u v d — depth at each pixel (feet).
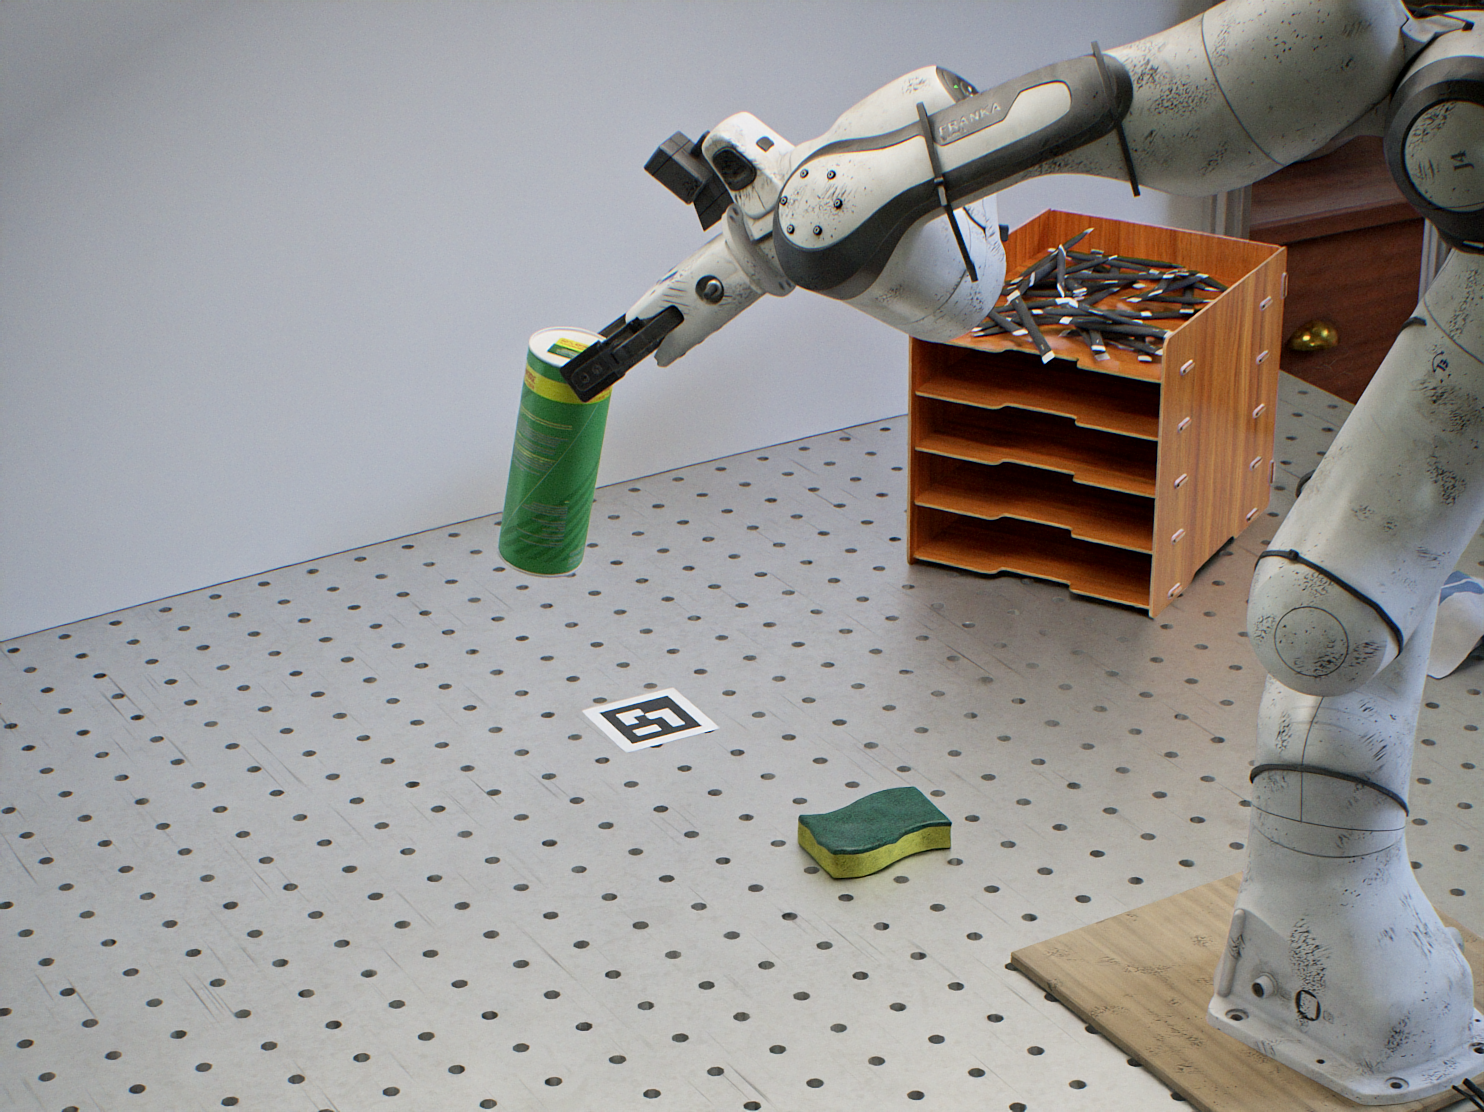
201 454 8.664
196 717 8.125
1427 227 9.245
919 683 8.219
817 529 9.171
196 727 8.071
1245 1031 6.544
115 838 7.534
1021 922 7.092
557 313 9.098
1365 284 11.564
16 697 8.266
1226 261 8.935
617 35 8.734
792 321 9.592
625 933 7.078
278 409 8.732
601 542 9.112
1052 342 8.443
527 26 8.558
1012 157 5.647
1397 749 6.258
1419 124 5.266
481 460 9.207
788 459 9.683
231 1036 6.714
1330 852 6.350
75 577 8.628
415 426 9.018
